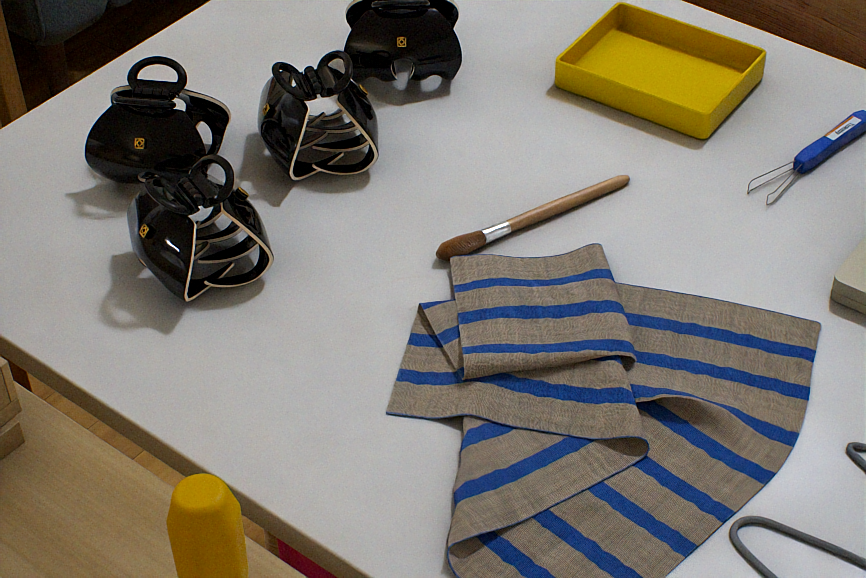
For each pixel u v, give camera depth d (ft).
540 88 3.892
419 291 3.349
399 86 3.913
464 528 2.828
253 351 3.226
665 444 3.004
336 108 3.850
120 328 3.286
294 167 3.643
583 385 3.099
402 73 3.955
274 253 3.453
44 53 7.930
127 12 8.822
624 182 3.584
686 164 3.652
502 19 4.128
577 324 3.209
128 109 3.541
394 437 3.040
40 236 3.515
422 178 3.637
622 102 3.788
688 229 3.479
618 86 3.765
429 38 3.812
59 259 3.455
